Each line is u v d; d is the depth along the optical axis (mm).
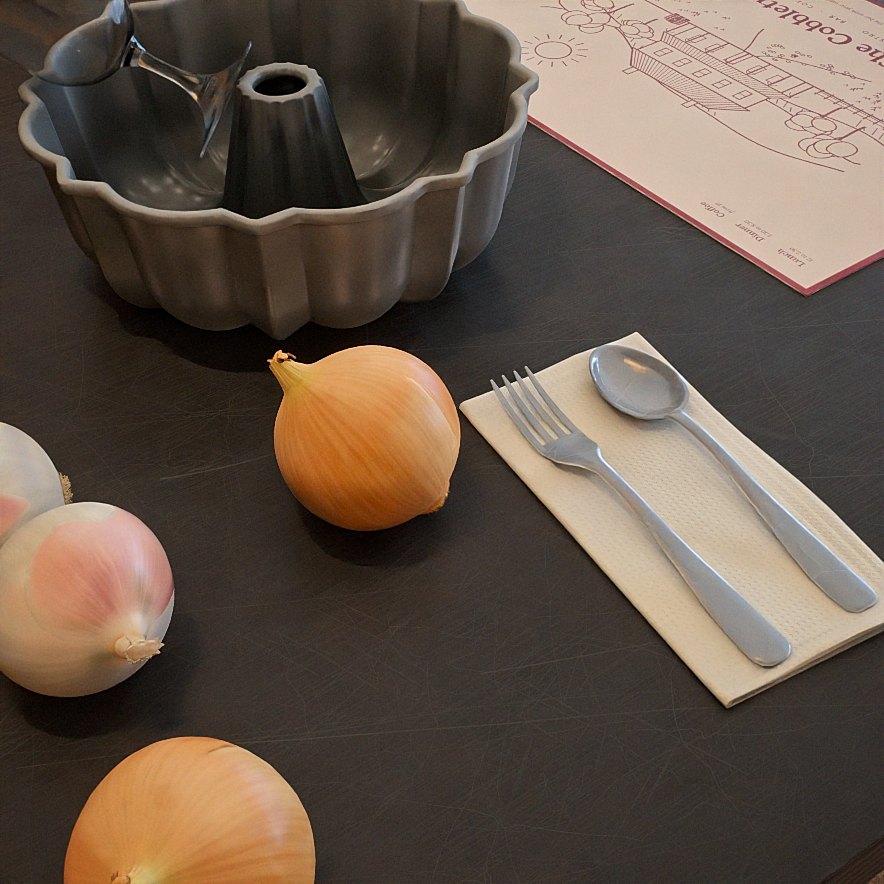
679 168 852
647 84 928
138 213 649
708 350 724
